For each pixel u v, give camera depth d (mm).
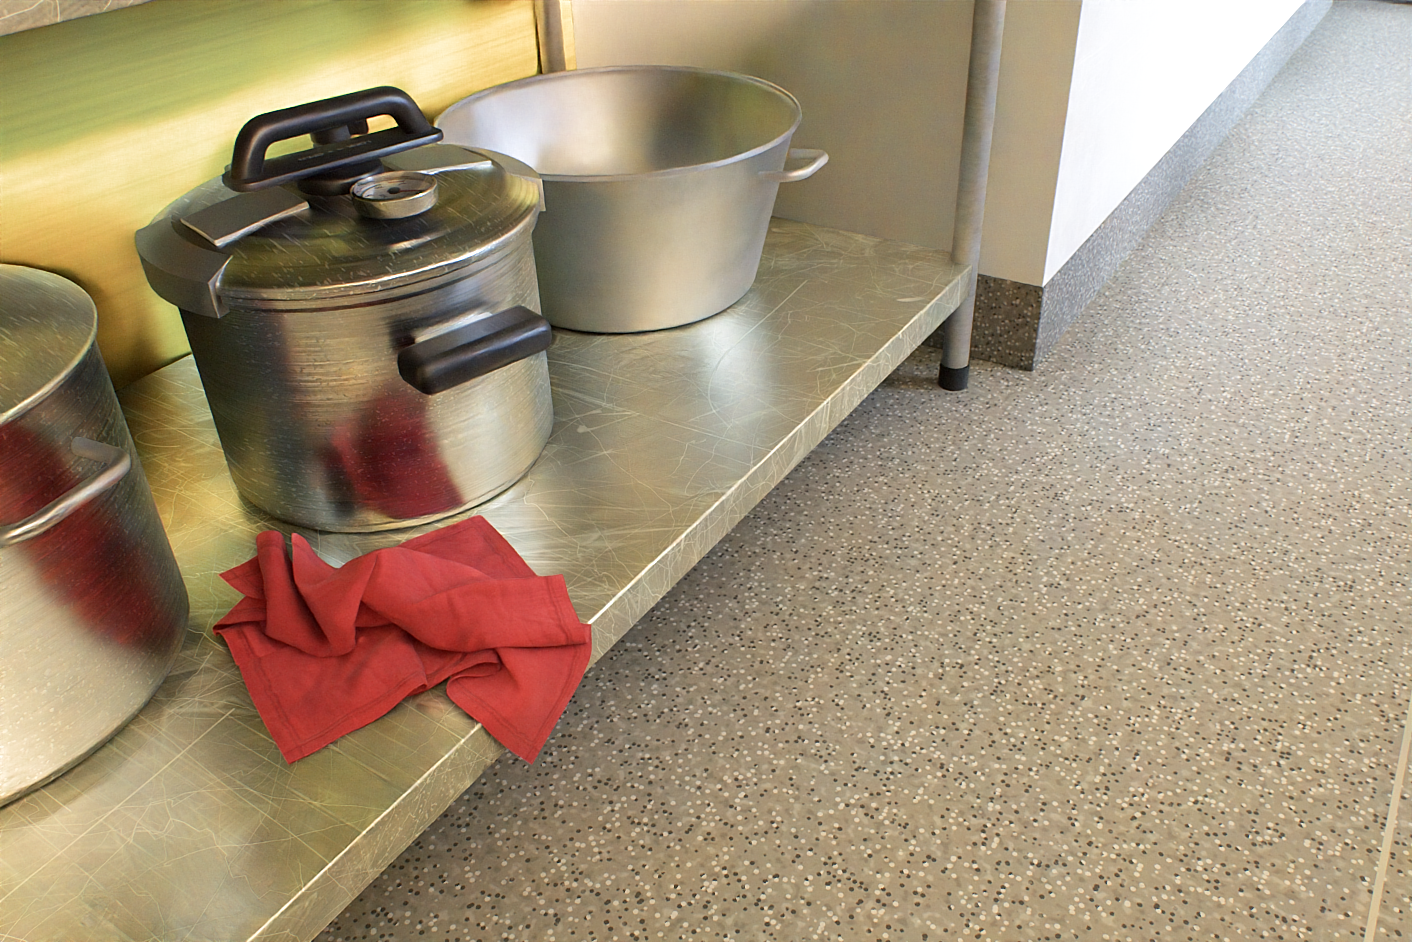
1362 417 1042
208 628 651
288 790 551
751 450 787
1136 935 617
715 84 1049
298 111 663
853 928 626
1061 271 1113
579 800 705
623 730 752
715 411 832
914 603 848
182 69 871
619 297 907
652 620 841
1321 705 751
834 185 1149
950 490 966
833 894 644
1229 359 1138
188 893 504
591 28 1216
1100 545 898
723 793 706
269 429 681
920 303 969
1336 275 1291
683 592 866
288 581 636
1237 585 853
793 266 1040
